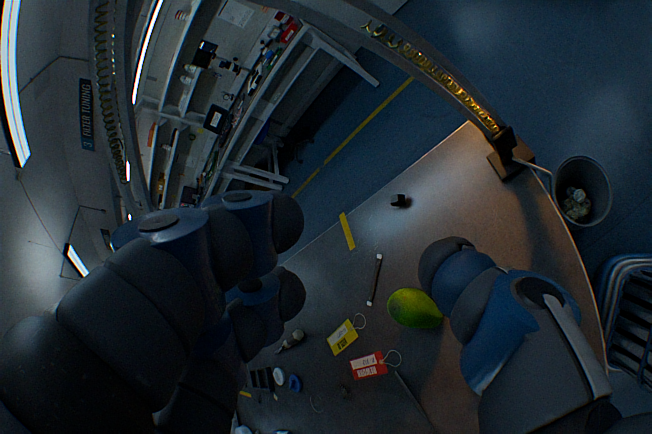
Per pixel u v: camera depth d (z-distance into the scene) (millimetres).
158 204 3138
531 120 796
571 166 509
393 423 332
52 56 724
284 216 65
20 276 899
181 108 1978
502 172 282
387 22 109
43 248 1460
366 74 1617
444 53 1243
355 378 436
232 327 54
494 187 300
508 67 876
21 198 921
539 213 237
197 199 2714
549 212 224
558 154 683
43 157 1231
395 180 464
